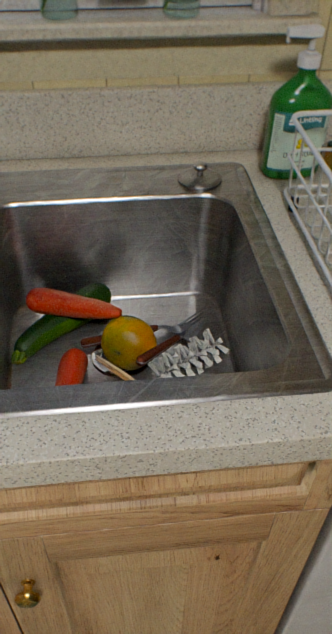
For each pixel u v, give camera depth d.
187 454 0.555
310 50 0.782
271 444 0.558
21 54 0.836
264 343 0.734
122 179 0.887
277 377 0.608
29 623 0.887
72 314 0.838
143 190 0.865
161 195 0.856
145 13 0.825
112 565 0.781
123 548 0.740
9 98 0.859
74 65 0.855
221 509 0.694
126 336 0.801
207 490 0.666
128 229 0.884
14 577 0.766
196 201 0.865
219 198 0.857
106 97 0.874
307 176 0.897
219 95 0.890
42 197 0.848
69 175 0.893
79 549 0.729
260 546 0.786
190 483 0.648
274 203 0.849
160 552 0.776
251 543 0.786
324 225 0.767
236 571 0.843
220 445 0.551
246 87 0.886
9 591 0.795
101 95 0.871
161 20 0.804
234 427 0.566
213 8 0.844
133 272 0.938
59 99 0.868
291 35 0.761
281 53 0.875
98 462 0.548
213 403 0.586
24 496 0.632
